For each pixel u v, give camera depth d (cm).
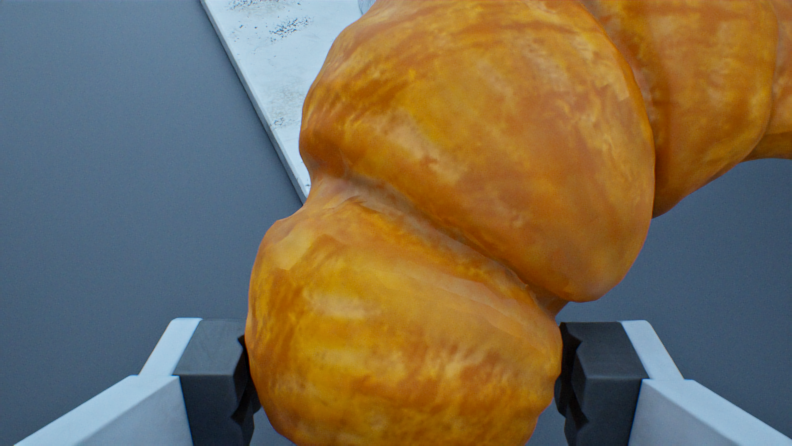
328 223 8.7
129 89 33.6
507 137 8.0
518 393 8.4
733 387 23.4
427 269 8.3
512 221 8.0
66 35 36.7
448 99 8.1
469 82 8.1
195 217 27.9
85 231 27.2
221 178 29.5
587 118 8.1
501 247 8.2
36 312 24.5
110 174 29.5
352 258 8.3
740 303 25.8
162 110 32.6
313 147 9.6
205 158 30.4
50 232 27.1
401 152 8.5
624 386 9.2
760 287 26.4
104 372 22.9
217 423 9.8
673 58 8.7
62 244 26.7
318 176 10.2
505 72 8.1
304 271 8.5
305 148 9.9
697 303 25.7
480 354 8.1
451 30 8.4
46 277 25.6
